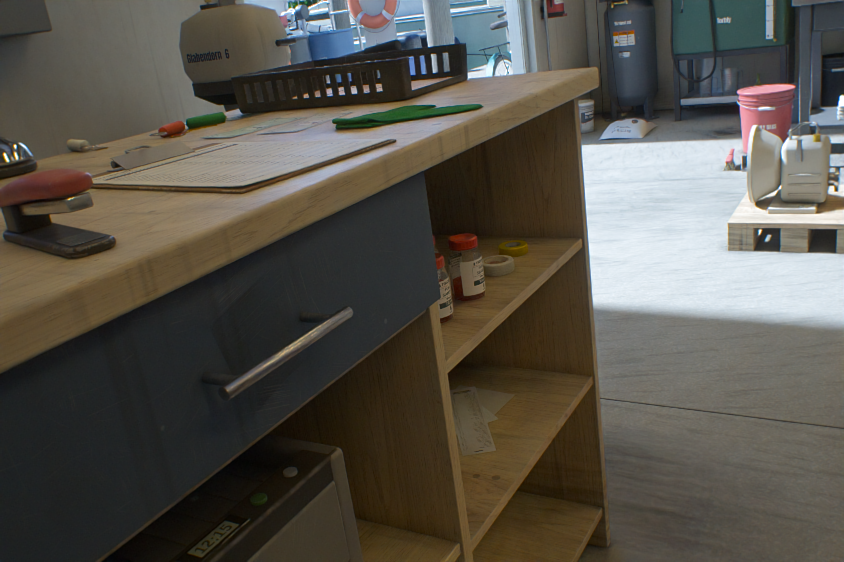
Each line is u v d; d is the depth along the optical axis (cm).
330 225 78.2
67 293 51.5
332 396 113.3
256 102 140.7
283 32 256.0
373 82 128.6
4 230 71.9
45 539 53.1
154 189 80.5
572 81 127.4
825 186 326.8
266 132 112.5
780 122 477.3
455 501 108.7
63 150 270.9
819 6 412.8
